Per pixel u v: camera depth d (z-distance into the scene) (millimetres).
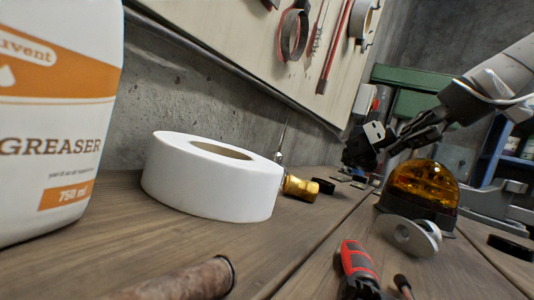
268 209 314
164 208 265
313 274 229
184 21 342
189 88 408
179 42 334
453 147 2648
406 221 370
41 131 150
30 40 137
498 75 463
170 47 360
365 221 462
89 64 163
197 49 363
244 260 216
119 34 183
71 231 188
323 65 832
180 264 186
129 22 285
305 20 596
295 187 450
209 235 238
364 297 197
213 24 386
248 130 590
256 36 485
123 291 116
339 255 285
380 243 370
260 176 286
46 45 142
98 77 171
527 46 457
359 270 218
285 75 627
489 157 2293
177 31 362
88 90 167
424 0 2815
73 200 181
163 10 313
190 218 260
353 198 644
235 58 449
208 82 439
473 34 2644
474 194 993
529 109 435
